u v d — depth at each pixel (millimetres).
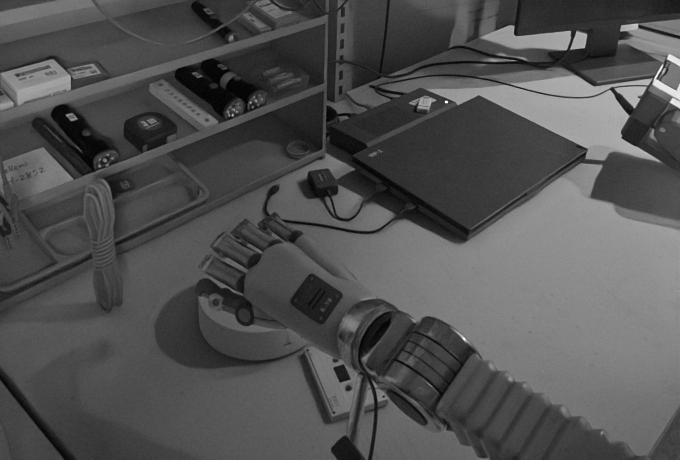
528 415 536
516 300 946
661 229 1110
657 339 894
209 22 1050
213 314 829
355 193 1158
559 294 961
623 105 1271
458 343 593
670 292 976
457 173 1170
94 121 1005
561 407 536
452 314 916
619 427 771
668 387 825
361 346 631
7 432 727
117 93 1064
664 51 1874
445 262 1010
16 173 882
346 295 671
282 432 744
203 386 792
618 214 1142
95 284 875
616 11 1602
